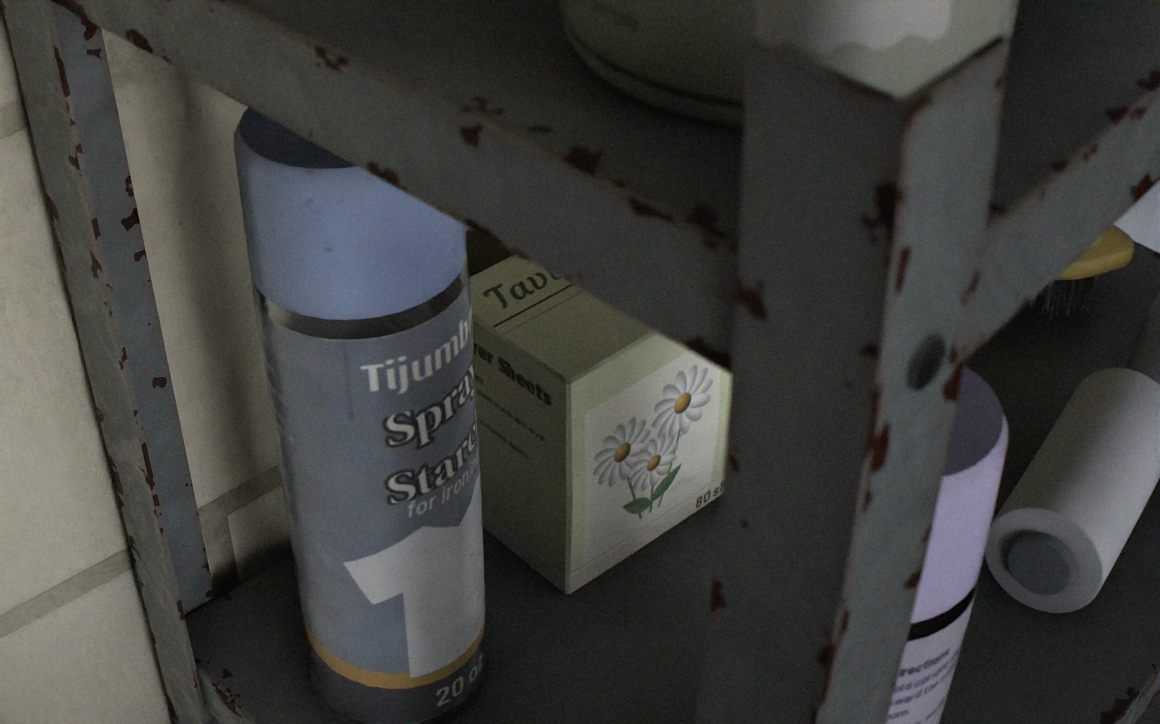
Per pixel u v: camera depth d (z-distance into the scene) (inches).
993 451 13.56
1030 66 11.17
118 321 19.91
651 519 23.57
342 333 17.89
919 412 9.62
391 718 21.44
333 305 17.71
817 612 10.32
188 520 23.62
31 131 19.56
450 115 12.05
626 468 22.55
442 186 12.54
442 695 21.33
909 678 14.76
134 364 21.83
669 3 10.75
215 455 24.11
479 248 25.69
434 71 12.55
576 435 21.60
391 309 17.70
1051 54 11.28
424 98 12.28
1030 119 10.54
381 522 19.38
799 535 10.20
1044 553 20.18
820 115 8.62
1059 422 22.05
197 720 24.24
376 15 13.59
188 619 24.27
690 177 10.65
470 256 25.64
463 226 18.27
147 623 24.84
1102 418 21.30
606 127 11.40
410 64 12.71
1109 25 11.52
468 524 20.10
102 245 19.31
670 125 11.28
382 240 17.23
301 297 17.85
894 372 9.15
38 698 24.14
